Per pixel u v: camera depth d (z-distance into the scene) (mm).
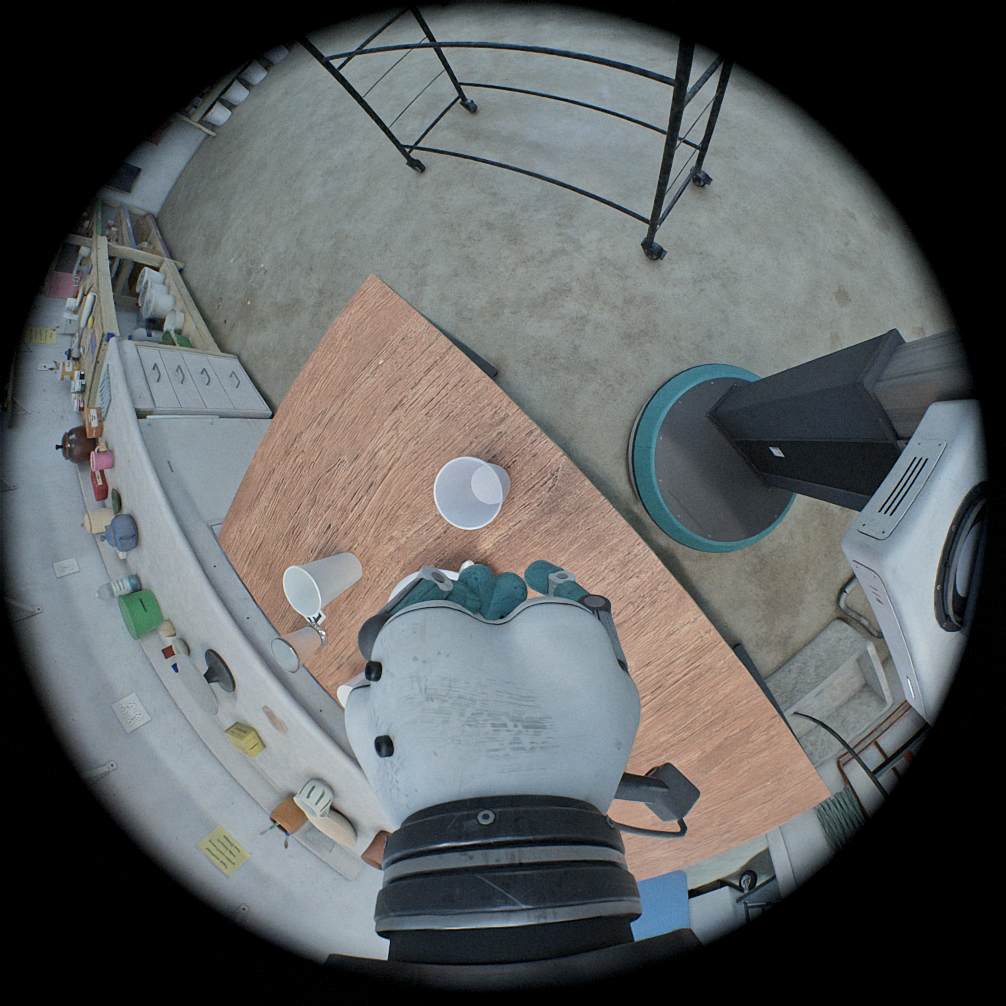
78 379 930
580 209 1095
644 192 1004
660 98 843
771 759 446
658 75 311
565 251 1148
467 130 1134
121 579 840
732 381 845
